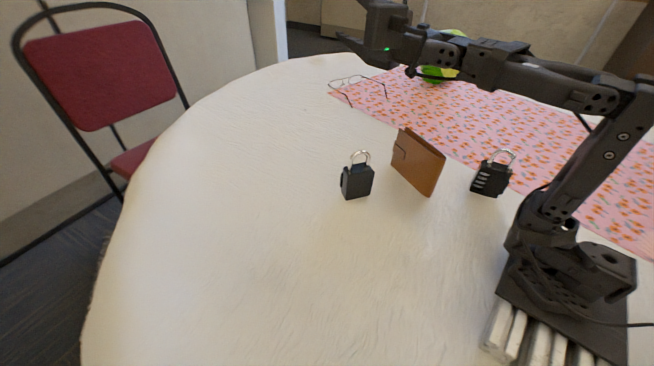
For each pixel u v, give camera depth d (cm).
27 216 116.6
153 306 33.2
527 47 27.3
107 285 34.9
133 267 36.6
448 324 34.3
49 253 121.8
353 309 35.4
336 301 36.1
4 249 113.2
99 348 30.2
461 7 313.7
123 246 39.2
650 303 36.9
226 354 31.0
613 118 22.6
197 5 151.8
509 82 25.3
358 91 85.3
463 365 31.0
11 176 107.6
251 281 37.8
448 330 33.8
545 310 32.0
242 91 81.6
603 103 21.9
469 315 35.2
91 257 121.1
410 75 29.1
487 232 45.4
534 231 30.6
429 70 87.5
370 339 32.8
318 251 41.8
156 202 45.8
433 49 27.8
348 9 349.4
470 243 43.7
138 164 97.2
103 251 113.8
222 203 48.5
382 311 35.3
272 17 209.6
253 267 39.4
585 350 29.7
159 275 36.7
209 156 58.3
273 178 53.9
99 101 94.6
